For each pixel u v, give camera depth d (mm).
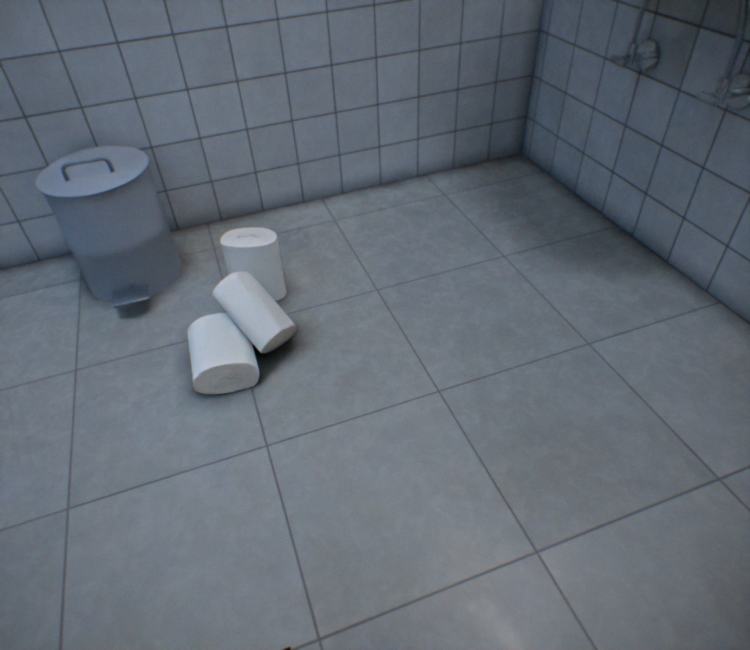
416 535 753
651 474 803
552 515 764
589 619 664
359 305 1120
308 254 1264
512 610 676
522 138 1551
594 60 1217
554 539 739
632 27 1097
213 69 1172
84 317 1138
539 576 704
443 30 1285
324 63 1241
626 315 1057
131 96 1151
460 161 1529
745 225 978
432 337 1040
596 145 1281
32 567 748
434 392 940
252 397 953
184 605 701
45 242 1280
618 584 692
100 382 998
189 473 846
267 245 1054
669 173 1105
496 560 722
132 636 676
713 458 817
